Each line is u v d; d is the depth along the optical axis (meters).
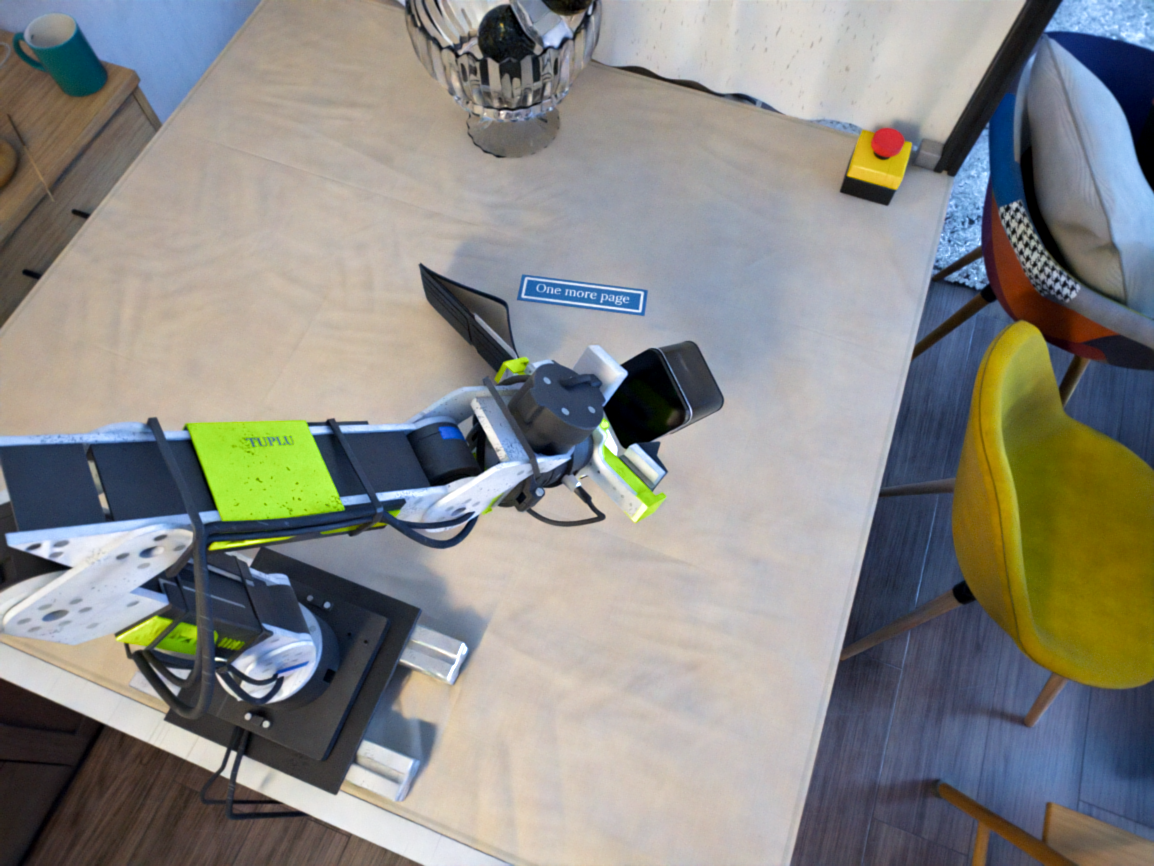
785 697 0.825
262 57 1.202
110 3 1.553
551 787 0.789
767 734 0.810
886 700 1.696
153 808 1.605
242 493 0.444
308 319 1.012
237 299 1.024
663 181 1.107
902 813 1.607
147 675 0.472
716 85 1.167
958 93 1.043
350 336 1.002
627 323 1.011
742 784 0.791
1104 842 1.304
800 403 0.966
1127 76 1.546
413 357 0.990
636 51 1.176
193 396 0.966
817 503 0.913
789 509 0.910
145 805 1.607
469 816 0.778
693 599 0.867
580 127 1.147
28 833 1.508
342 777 0.749
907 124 1.106
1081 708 1.692
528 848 0.767
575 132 1.143
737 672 0.835
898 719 1.681
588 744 0.806
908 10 0.982
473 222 1.076
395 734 0.809
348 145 1.131
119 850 1.574
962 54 0.998
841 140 1.139
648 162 1.121
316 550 0.888
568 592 0.869
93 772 1.632
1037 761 1.648
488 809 0.781
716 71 1.148
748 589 0.872
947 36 0.979
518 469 0.561
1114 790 1.626
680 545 0.892
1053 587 1.342
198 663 0.423
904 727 1.674
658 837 0.771
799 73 1.095
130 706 0.822
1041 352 1.195
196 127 1.144
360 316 1.014
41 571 0.401
